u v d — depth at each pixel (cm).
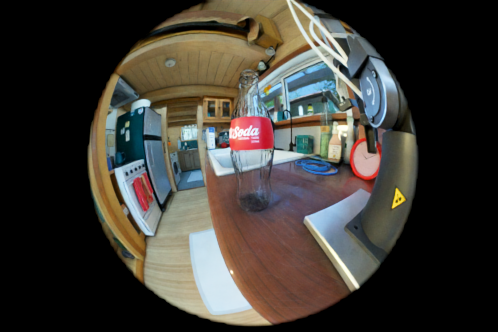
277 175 22.0
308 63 42.1
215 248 62.6
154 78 45.7
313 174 20.8
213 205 11.5
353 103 11.8
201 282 22.9
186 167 296.7
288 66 55.1
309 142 45.4
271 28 30.4
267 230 7.6
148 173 79.5
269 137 8.7
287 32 29.2
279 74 69.7
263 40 40.3
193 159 306.0
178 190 167.3
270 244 6.0
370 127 9.1
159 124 108.3
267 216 9.6
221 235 7.0
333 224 5.5
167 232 63.5
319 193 12.6
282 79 70.8
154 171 90.4
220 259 51.4
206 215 109.9
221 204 11.8
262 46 49.0
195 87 105.3
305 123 53.9
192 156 302.4
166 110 123.1
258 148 8.3
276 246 5.7
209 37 25.8
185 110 176.4
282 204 11.5
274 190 15.3
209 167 30.6
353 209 6.0
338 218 5.9
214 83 113.8
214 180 20.0
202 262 43.8
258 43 44.8
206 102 140.6
